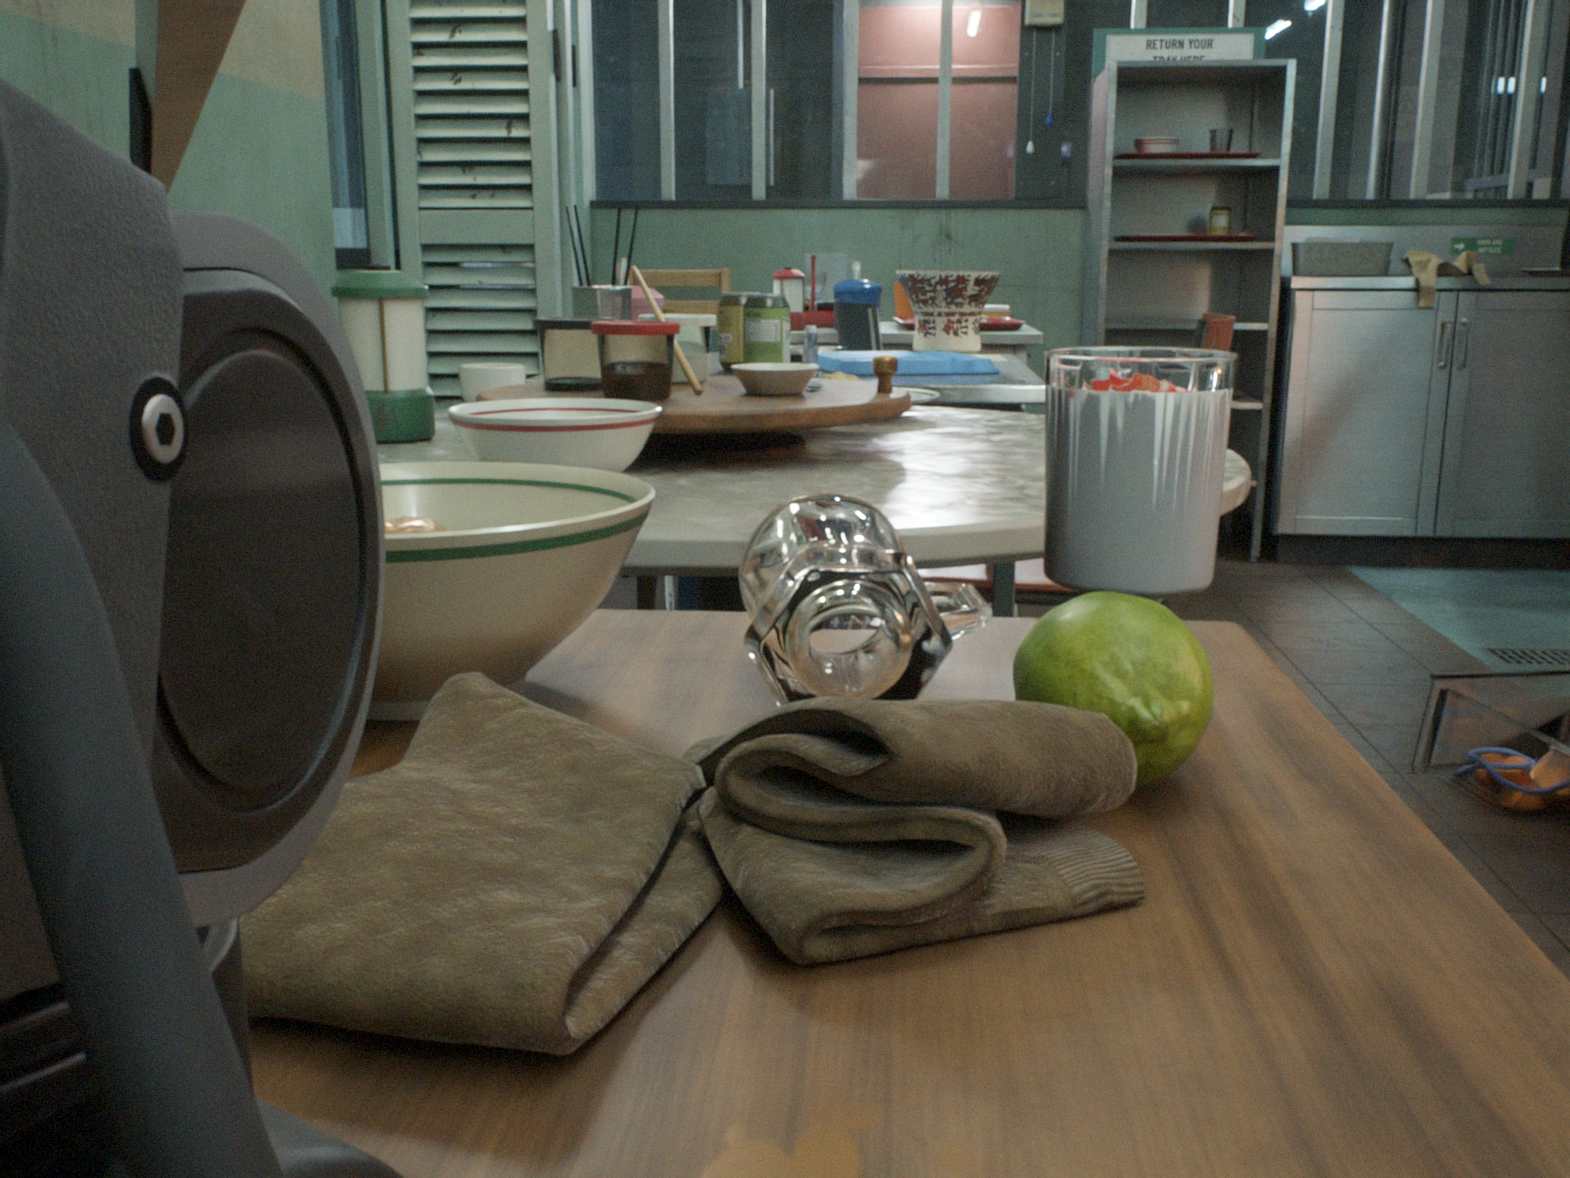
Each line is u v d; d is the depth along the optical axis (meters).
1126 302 4.894
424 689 0.488
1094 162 4.663
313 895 0.303
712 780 0.416
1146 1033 0.294
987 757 0.341
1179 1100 0.271
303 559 0.135
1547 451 4.411
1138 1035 0.294
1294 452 4.467
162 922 0.081
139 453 0.105
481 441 0.927
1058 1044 0.290
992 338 3.526
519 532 0.449
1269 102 4.554
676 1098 0.271
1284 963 0.324
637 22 7.172
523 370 1.486
